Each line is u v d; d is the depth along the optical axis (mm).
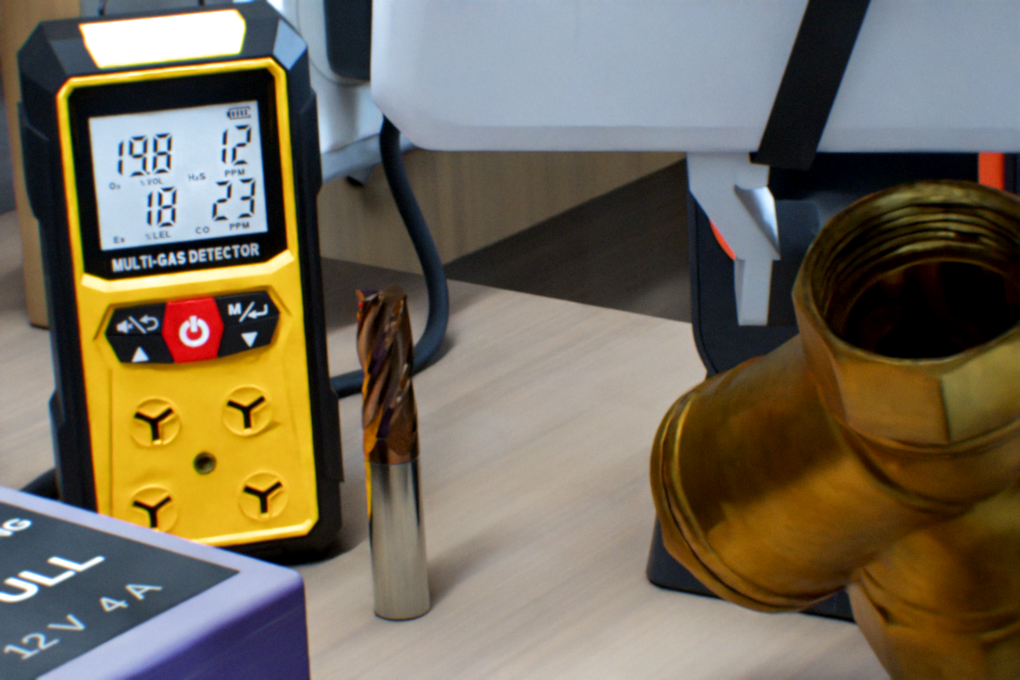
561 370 831
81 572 552
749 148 513
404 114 507
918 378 509
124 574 550
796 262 539
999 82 503
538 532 722
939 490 537
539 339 857
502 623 673
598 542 714
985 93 504
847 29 488
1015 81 503
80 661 516
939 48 498
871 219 538
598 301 1318
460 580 697
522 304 888
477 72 501
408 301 896
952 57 500
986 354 507
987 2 493
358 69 819
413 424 665
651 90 503
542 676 646
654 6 493
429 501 744
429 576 700
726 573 574
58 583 547
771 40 497
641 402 804
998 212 530
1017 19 495
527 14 494
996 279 541
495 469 763
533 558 707
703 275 670
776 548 565
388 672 651
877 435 527
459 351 851
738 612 672
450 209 1190
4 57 863
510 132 509
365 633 671
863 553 560
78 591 544
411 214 845
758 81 502
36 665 515
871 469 537
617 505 736
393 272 924
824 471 543
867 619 580
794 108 503
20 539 568
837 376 518
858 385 517
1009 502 548
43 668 514
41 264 879
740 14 494
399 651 661
